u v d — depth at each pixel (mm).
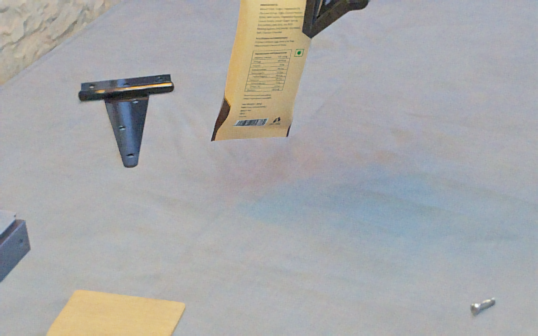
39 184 1125
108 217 1072
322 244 1020
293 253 1011
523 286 958
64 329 929
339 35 1373
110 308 952
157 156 1159
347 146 1158
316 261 1000
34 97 1277
